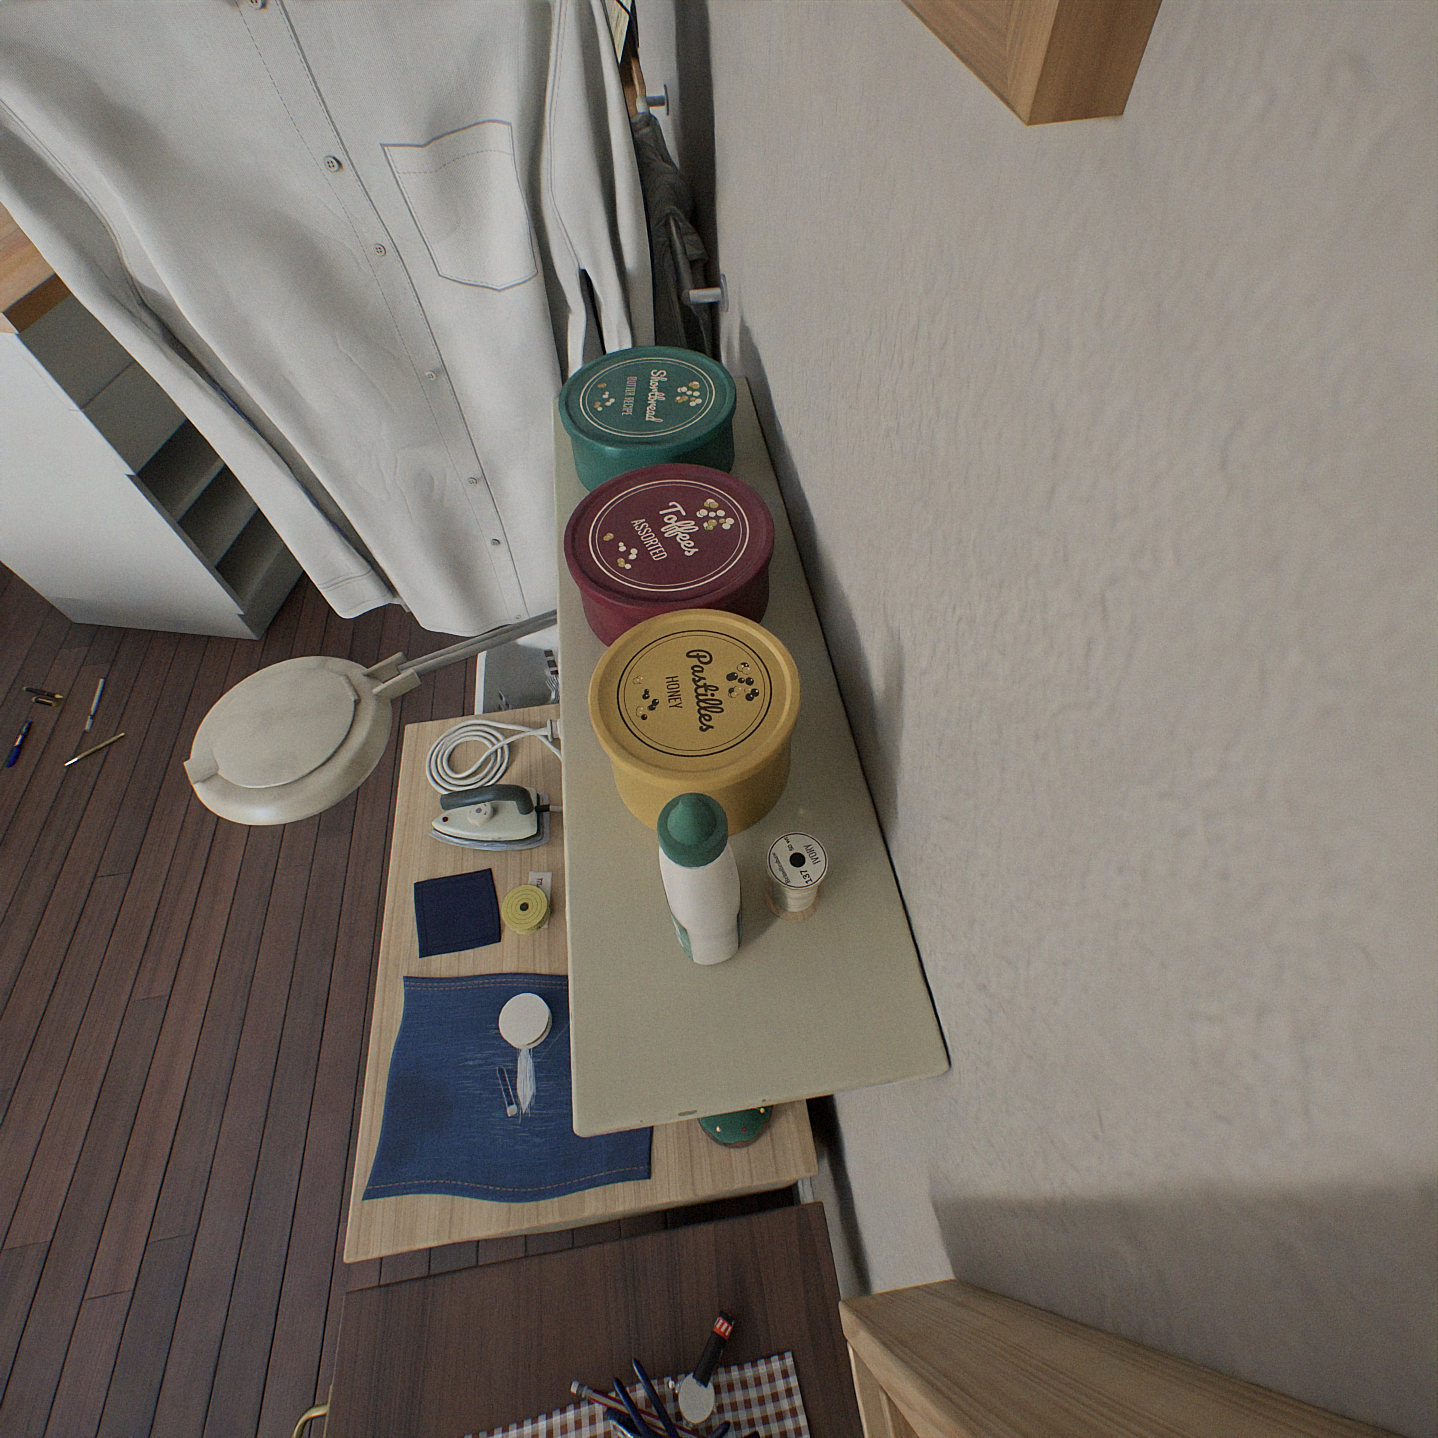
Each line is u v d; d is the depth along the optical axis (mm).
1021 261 181
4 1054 1500
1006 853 240
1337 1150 124
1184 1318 176
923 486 267
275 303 636
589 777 416
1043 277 173
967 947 289
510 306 674
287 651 2083
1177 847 153
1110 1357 186
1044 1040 230
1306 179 106
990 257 196
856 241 302
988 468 214
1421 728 100
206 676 2041
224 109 553
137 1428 1180
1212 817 141
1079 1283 230
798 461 479
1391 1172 114
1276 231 111
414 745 965
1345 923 116
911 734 323
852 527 371
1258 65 111
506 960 803
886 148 257
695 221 860
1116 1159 196
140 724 1954
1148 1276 189
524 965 800
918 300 247
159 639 2123
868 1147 577
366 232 635
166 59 525
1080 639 179
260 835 1759
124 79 532
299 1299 1261
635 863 386
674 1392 616
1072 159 156
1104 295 152
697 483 475
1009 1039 259
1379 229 97
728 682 365
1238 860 136
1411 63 91
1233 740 133
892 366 281
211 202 585
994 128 185
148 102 544
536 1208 674
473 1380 627
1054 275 168
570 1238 1294
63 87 519
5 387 1481
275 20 502
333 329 666
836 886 375
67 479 1673
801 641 467
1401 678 101
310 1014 1522
